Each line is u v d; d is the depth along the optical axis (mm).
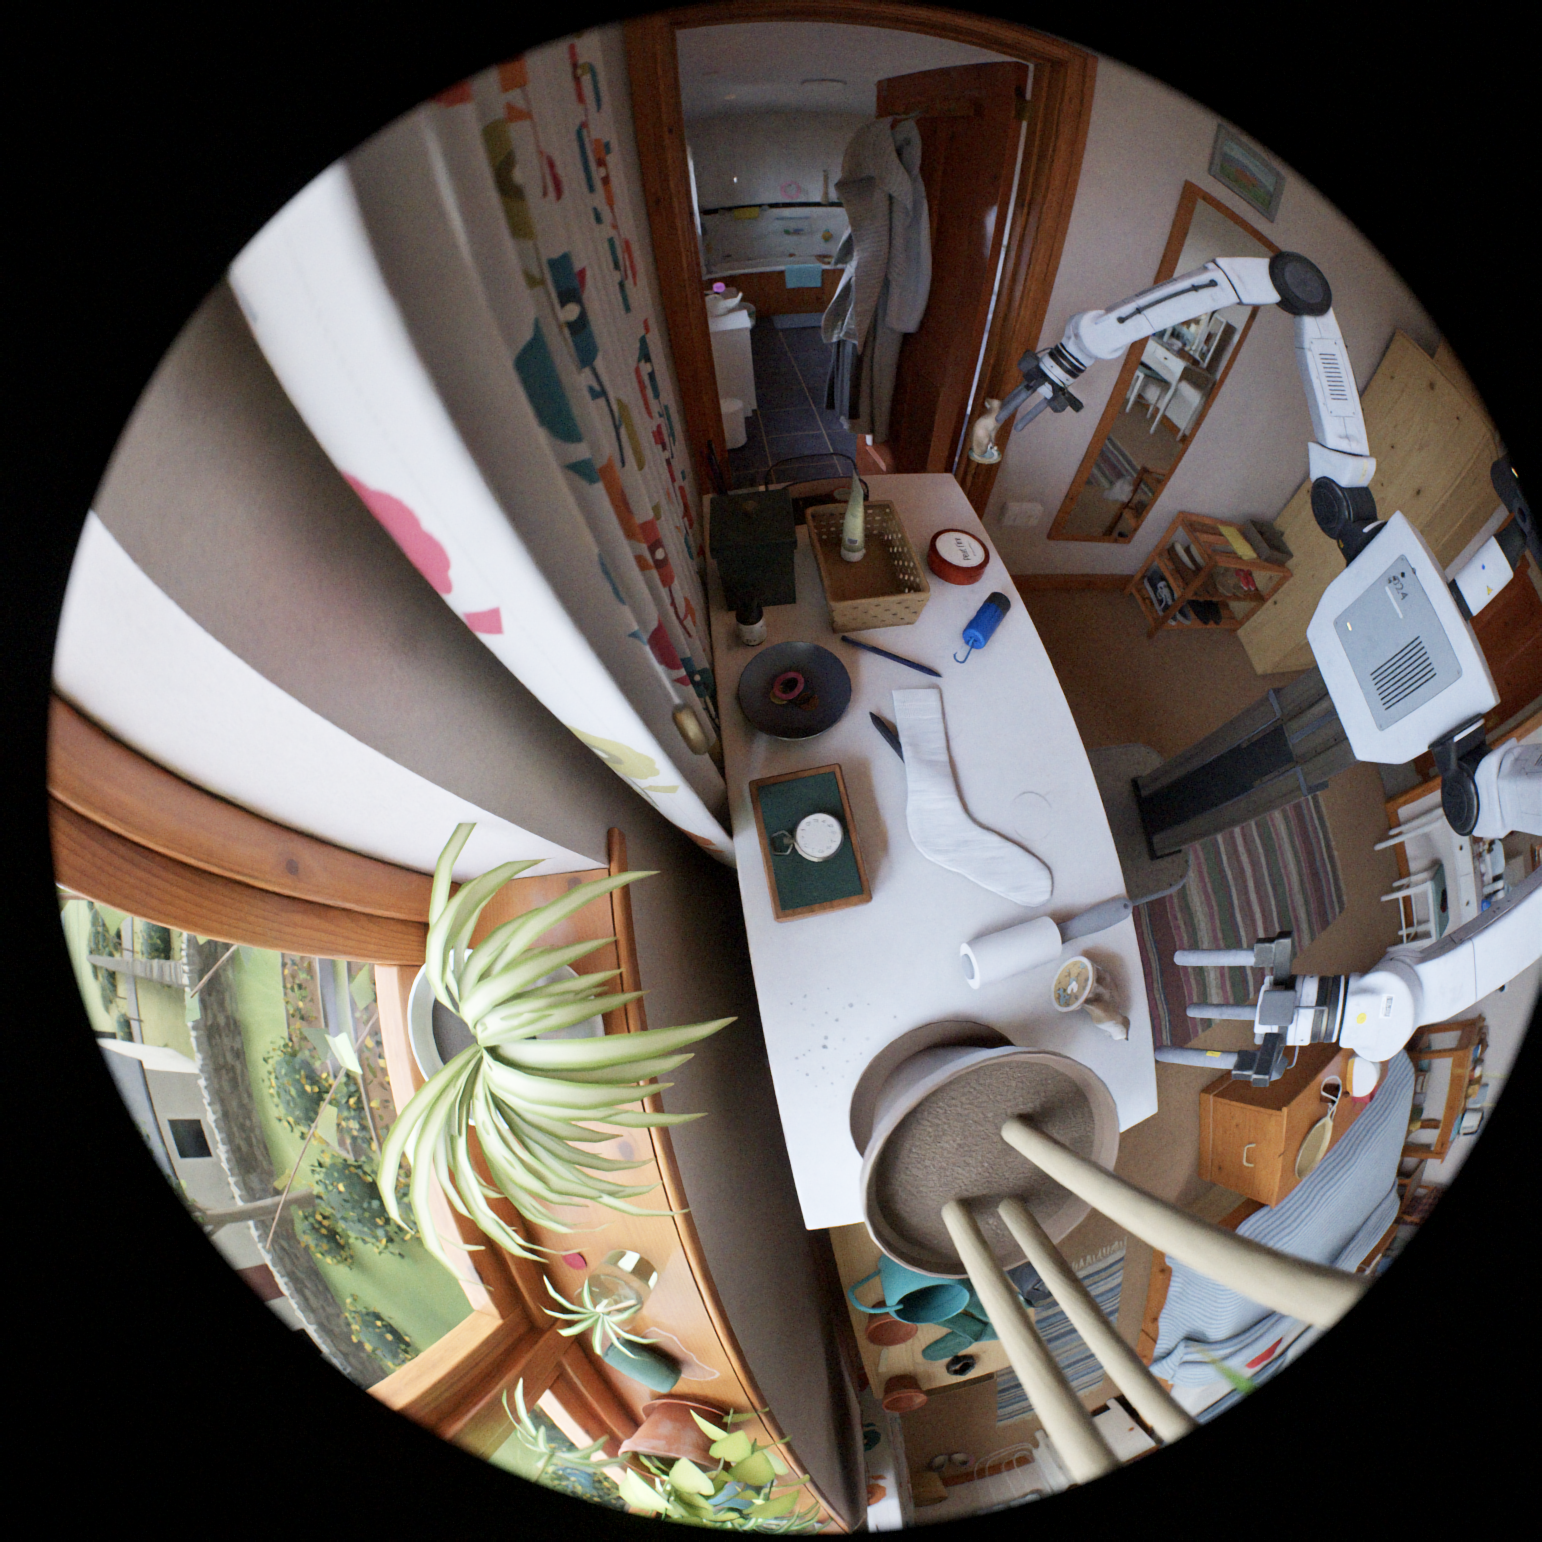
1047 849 522
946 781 535
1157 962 1304
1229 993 1226
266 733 112
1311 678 578
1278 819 1466
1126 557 1694
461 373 96
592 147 101
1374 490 677
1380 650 309
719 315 1892
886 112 414
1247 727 786
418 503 104
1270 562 1319
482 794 244
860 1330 413
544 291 123
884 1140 256
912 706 578
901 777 555
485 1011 204
